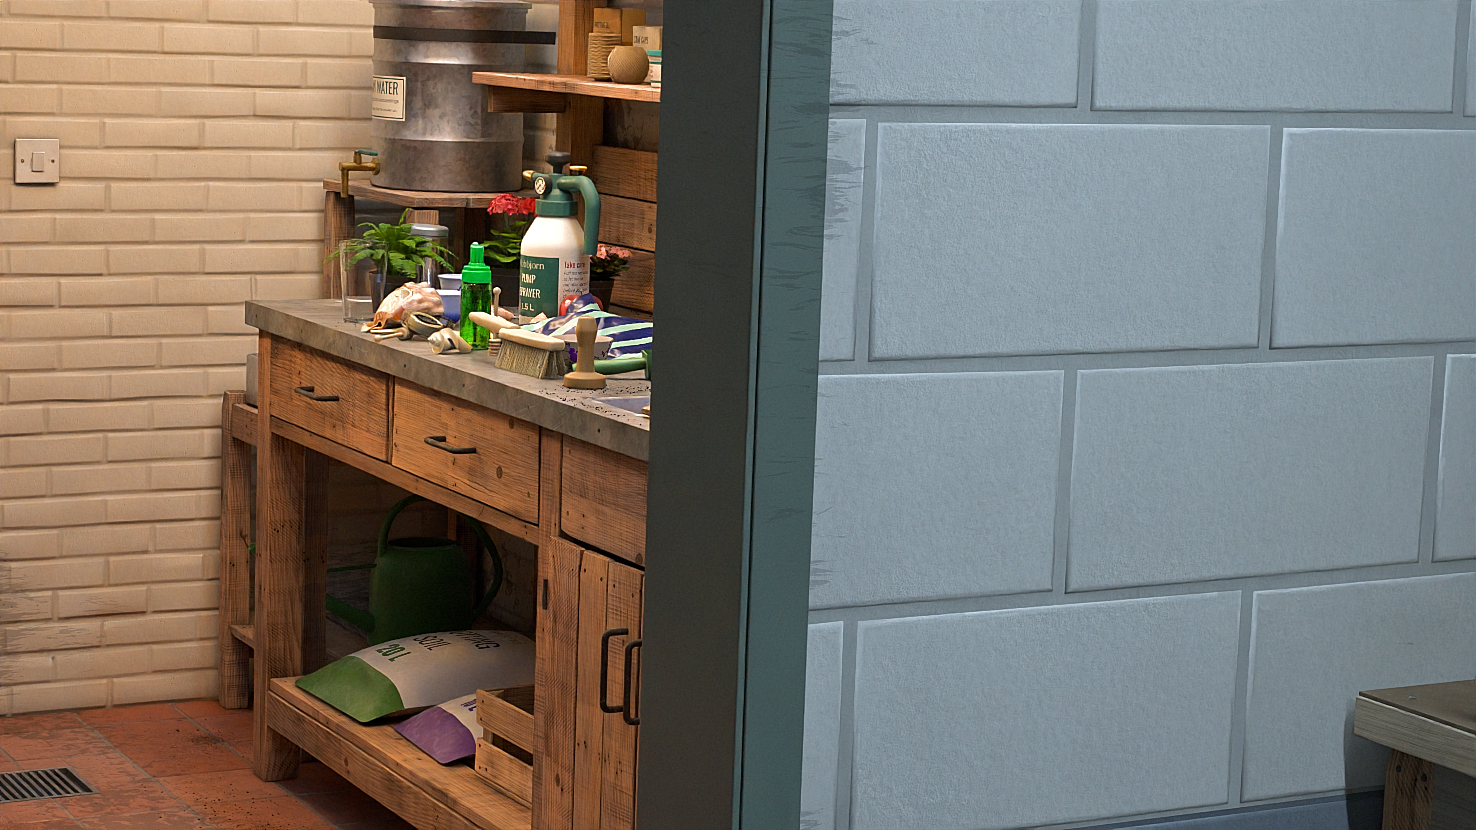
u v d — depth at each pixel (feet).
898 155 7.509
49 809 17.187
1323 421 8.317
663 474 7.790
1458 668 8.699
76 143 18.933
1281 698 8.386
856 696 7.690
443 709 16.506
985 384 7.741
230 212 19.505
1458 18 8.346
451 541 19.297
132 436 19.394
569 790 13.908
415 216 18.263
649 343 15.586
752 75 7.281
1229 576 8.232
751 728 7.507
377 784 16.279
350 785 17.944
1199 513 8.148
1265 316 8.166
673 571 7.759
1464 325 8.518
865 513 7.617
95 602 19.433
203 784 17.839
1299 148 8.130
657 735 7.878
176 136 19.239
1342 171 8.216
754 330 7.346
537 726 14.342
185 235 19.368
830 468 7.546
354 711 16.910
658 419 7.804
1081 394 7.897
